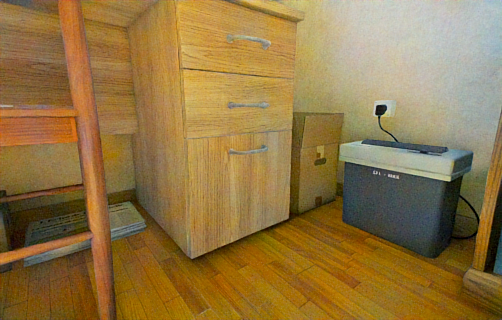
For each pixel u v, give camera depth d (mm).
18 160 939
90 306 610
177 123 684
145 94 868
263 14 743
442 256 811
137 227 921
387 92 1067
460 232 930
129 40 924
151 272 717
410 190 805
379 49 1075
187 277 694
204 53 647
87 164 468
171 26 633
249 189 815
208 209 727
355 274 714
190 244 712
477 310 610
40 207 988
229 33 683
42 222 936
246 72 736
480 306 617
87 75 447
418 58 975
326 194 1171
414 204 802
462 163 760
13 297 644
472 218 906
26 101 792
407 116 1021
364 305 611
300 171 1029
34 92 800
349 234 922
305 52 1364
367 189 910
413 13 975
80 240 481
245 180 798
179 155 701
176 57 634
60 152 1006
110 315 517
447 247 862
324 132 1079
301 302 613
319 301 617
